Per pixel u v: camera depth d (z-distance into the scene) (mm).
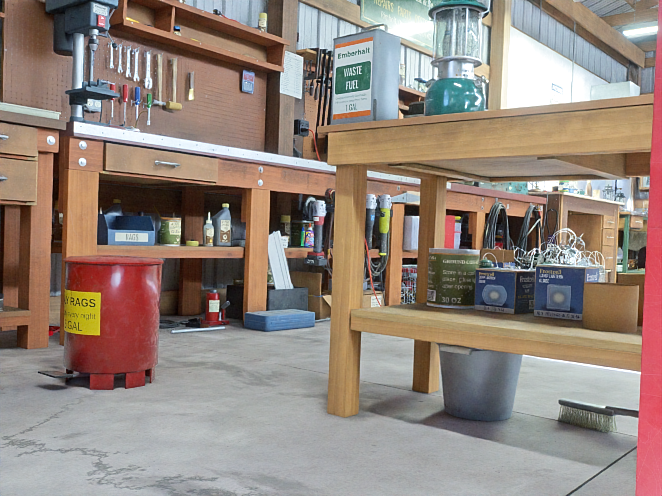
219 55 4162
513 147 1558
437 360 2281
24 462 1465
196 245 3516
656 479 614
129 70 3737
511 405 1969
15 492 1300
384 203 4457
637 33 7659
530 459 1606
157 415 1868
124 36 3751
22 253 2814
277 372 2501
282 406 2012
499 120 1580
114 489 1331
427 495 1357
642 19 8969
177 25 4001
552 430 1862
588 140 1453
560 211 6619
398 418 1926
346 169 1909
